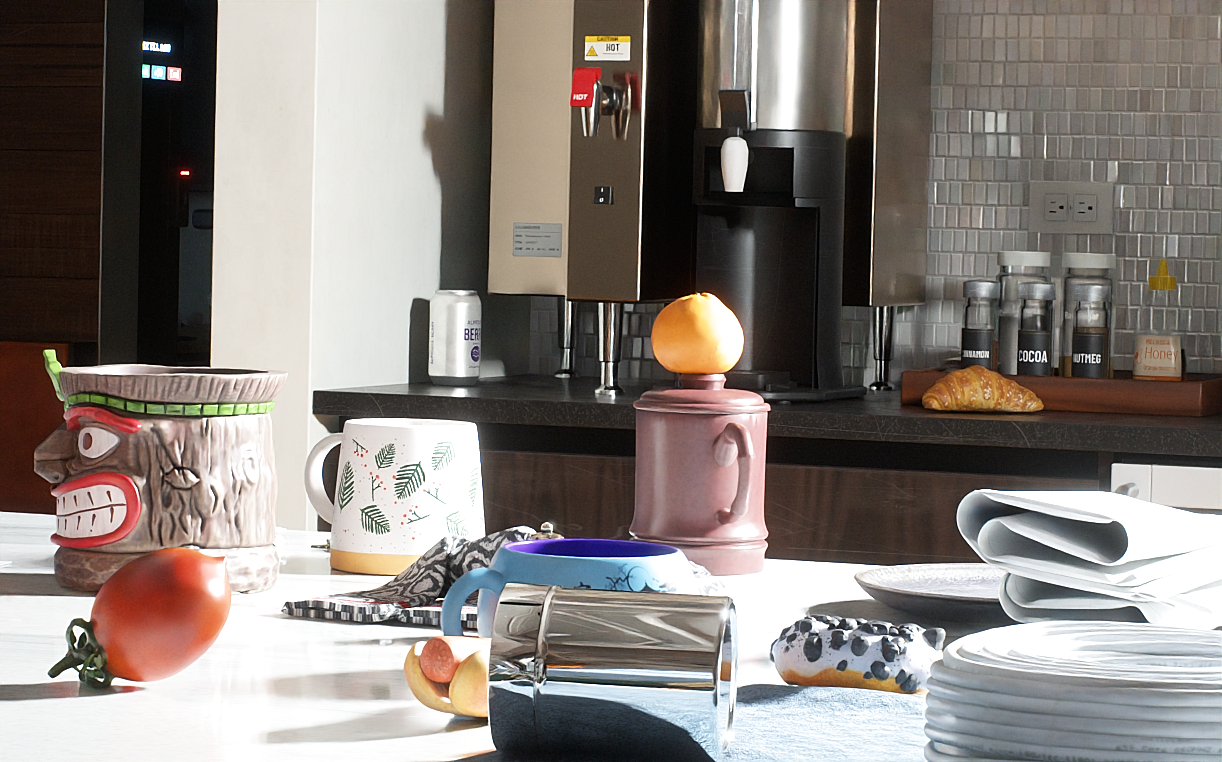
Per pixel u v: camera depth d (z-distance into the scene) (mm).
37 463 2072
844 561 4051
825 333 4295
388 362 4480
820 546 4062
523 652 1396
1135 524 1820
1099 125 4585
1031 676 1292
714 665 1385
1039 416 4061
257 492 2063
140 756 1426
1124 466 3903
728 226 4425
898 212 4525
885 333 4611
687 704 1386
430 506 2184
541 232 4604
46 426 6448
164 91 6781
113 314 6540
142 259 6737
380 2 4417
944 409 4089
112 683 1648
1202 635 1398
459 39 4643
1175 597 1826
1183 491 3878
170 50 6758
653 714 1390
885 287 4486
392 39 4453
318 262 4285
